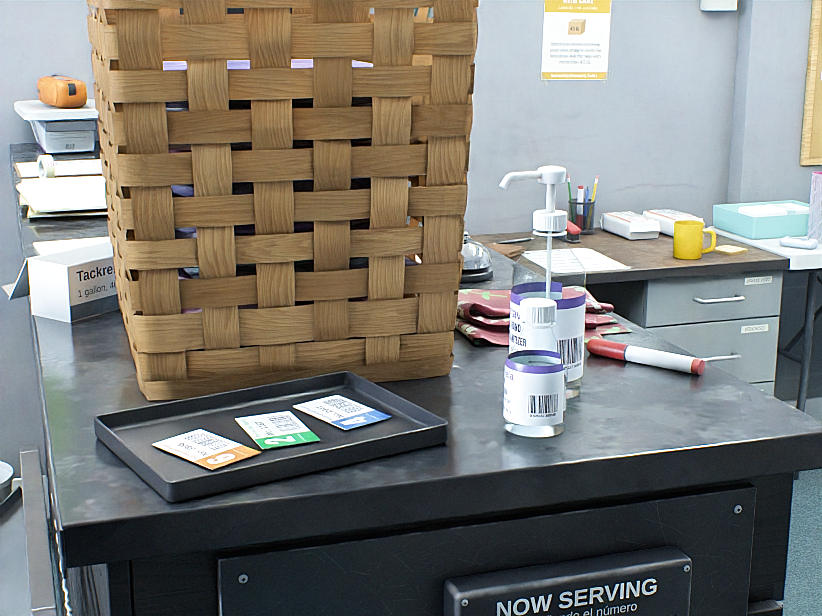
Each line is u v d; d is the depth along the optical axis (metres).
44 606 1.227
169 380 1.250
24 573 1.428
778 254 3.580
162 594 1.039
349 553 1.069
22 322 3.440
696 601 1.194
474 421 1.198
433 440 1.128
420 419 1.176
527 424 1.143
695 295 3.398
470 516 1.111
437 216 1.276
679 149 3.937
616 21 3.769
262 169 1.209
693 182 3.980
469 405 1.243
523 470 1.082
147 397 1.256
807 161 3.985
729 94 3.945
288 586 1.058
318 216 1.238
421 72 1.227
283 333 1.264
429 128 1.244
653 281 3.348
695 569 1.185
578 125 3.811
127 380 1.321
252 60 1.179
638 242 3.653
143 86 1.156
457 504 1.070
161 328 1.228
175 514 0.994
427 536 1.088
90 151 3.144
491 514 1.117
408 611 1.100
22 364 3.467
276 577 1.053
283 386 1.251
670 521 1.163
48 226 2.165
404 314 1.296
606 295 3.580
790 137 3.969
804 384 3.786
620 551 1.154
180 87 1.168
